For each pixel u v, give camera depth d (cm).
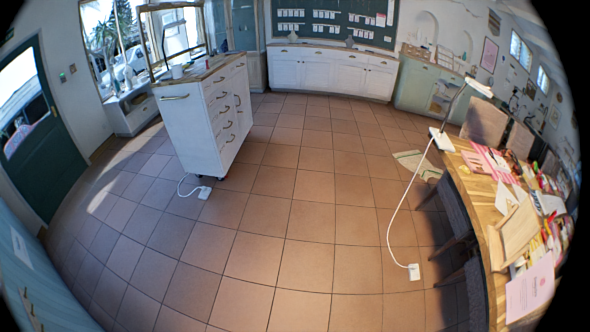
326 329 75.1
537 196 31.4
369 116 235.2
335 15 209.6
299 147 186.4
